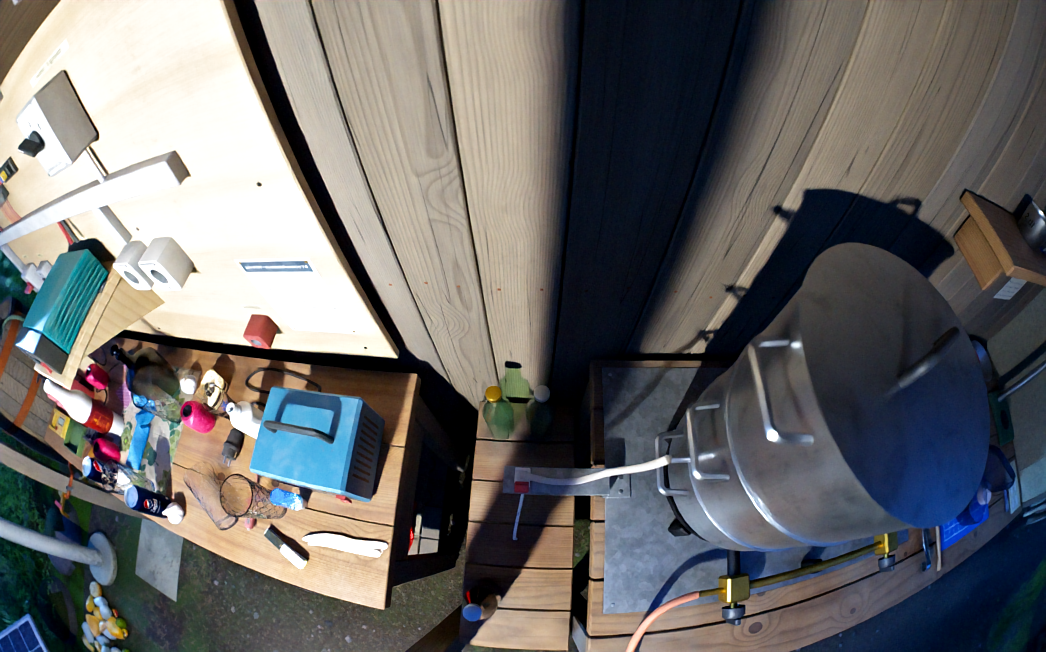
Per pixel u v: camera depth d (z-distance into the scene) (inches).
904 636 27.46
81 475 44.96
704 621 17.53
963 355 7.98
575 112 14.99
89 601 28.83
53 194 13.39
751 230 17.82
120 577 37.02
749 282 21.33
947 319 8.92
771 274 20.51
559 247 20.16
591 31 10.89
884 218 15.35
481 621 25.92
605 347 28.94
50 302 13.77
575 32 10.98
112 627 27.78
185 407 25.62
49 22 4.57
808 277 10.22
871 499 6.34
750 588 16.72
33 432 24.24
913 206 14.09
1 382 18.80
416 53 11.80
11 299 23.68
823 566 16.42
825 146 12.90
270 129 12.57
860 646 30.21
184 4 7.38
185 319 27.03
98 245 18.38
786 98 11.59
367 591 21.26
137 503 18.96
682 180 15.85
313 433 21.11
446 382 36.56
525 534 30.41
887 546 15.55
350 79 12.54
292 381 30.63
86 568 34.90
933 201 13.34
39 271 19.13
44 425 26.34
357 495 22.62
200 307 24.93
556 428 35.93
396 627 41.74
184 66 9.48
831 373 8.35
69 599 27.16
